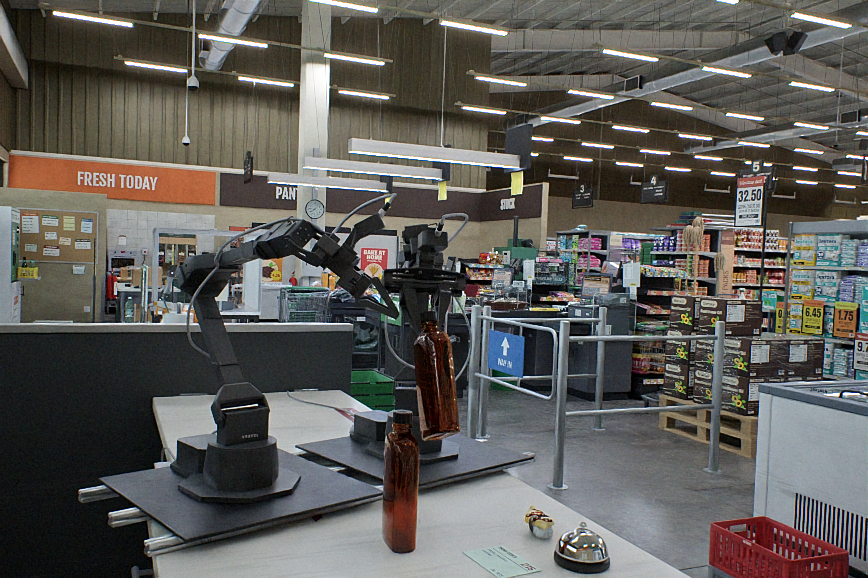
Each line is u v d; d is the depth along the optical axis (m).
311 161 8.887
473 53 19.045
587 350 7.471
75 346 2.203
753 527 3.436
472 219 19.190
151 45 15.974
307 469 1.484
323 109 13.986
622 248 13.414
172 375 2.316
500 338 5.272
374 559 1.121
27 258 11.071
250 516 1.210
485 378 5.454
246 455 1.312
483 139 19.293
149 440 2.299
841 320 9.002
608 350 7.533
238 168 16.856
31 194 11.061
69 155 15.441
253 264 8.635
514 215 17.614
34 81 15.161
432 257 1.317
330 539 1.193
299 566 1.087
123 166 15.821
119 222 15.875
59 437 2.199
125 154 15.881
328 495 1.329
